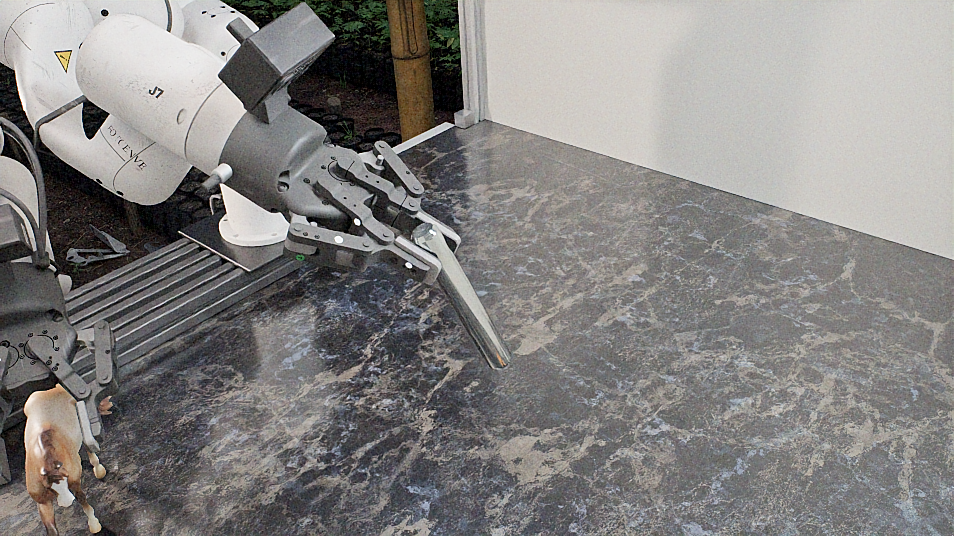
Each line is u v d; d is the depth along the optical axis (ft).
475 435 2.971
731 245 3.959
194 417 3.116
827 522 2.585
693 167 4.476
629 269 3.825
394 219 2.051
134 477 2.873
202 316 3.616
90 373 3.289
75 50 2.391
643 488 2.732
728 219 4.165
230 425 3.071
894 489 2.682
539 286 3.742
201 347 3.474
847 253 3.857
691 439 2.908
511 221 4.244
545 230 4.154
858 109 3.755
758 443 2.878
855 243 3.926
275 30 1.744
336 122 11.396
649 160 4.649
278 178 1.920
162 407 3.171
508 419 3.032
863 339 3.326
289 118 1.934
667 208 4.286
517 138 5.095
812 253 3.870
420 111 7.781
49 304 2.239
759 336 3.372
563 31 4.648
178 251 3.882
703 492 2.707
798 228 4.063
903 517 2.588
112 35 1.922
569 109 4.867
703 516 2.626
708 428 2.949
